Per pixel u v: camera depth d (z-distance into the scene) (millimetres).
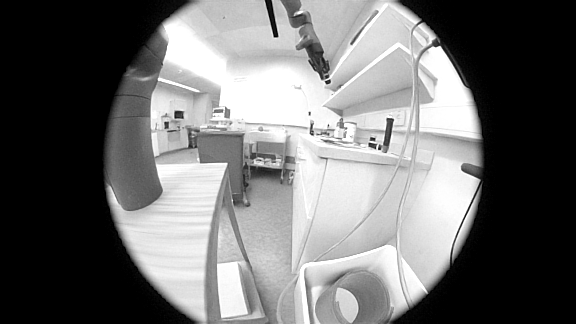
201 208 122
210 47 1108
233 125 1483
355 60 561
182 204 114
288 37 1144
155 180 101
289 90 1907
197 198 139
